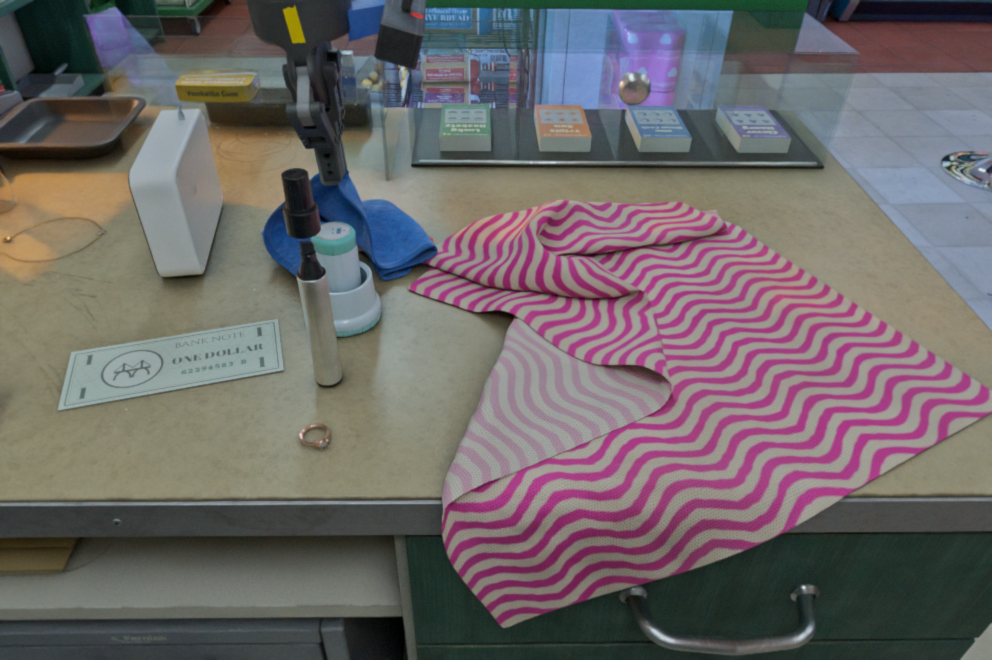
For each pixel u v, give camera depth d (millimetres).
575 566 473
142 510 452
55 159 822
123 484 458
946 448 492
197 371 541
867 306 620
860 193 784
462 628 555
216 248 678
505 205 752
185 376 536
